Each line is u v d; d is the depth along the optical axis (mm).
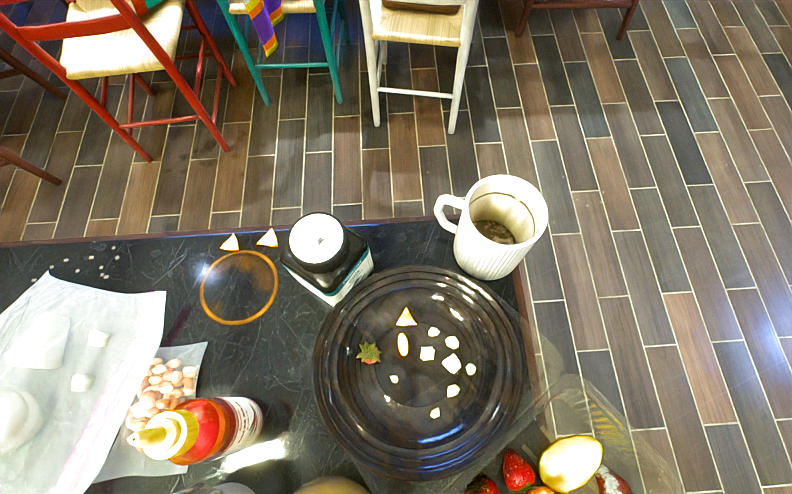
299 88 1768
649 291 1419
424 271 430
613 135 1676
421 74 1800
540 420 435
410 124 1694
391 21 1293
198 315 447
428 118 1706
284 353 431
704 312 1391
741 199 1561
